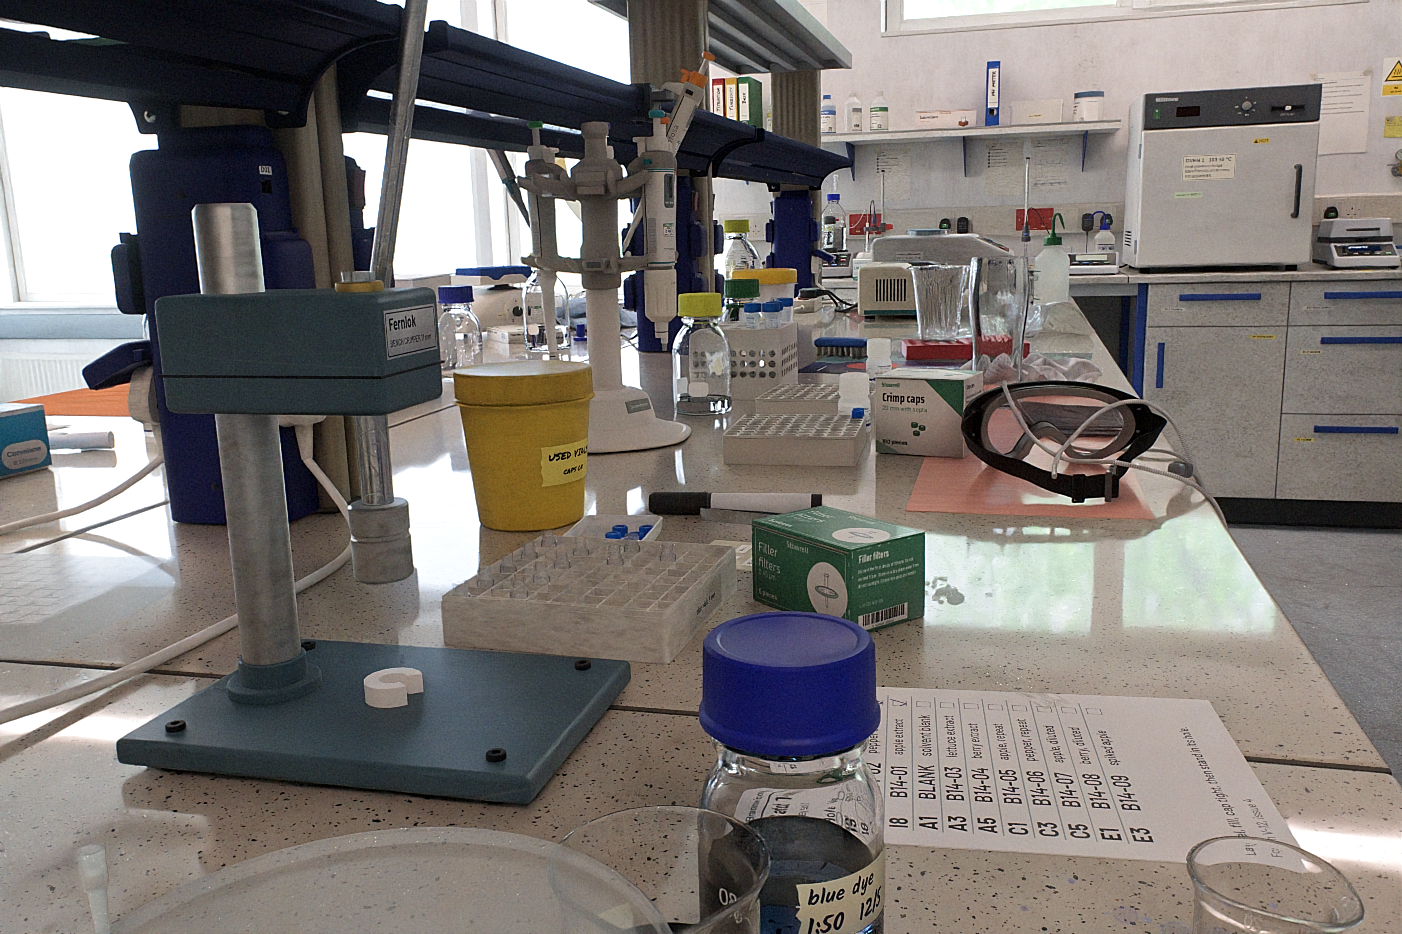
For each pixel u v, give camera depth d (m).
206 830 0.457
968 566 0.770
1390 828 0.434
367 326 0.476
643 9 2.050
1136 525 0.859
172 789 0.492
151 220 0.892
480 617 0.642
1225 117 4.028
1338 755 0.493
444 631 0.651
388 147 0.520
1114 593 0.708
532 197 1.249
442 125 1.117
